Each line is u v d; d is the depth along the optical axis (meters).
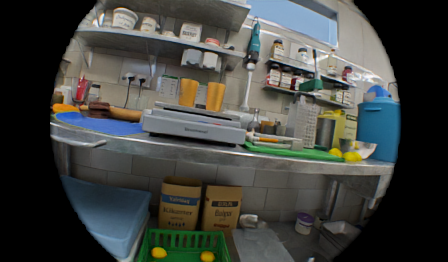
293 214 1.249
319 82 0.861
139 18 0.966
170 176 0.956
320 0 1.222
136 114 0.705
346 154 0.570
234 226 0.946
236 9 0.840
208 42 0.939
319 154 0.520
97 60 0.929
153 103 1.013
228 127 0.451
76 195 0.645
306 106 0.720
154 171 1.031
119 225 0.561
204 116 0.509
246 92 1.042
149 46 0.840
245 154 0.408
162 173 1.041
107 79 0.949
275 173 1.197
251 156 0.411
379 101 0.721
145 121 0.405
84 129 0.345
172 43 0.778
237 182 1.143
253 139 0.545
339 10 1.267
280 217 1.227
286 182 1.219
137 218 0.630
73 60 0.891
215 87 0.597
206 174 1.097
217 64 0.861
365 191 0.588
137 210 0.690
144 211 0.771
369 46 1.355
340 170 0.472
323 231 0.896
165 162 1.042
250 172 1.158
